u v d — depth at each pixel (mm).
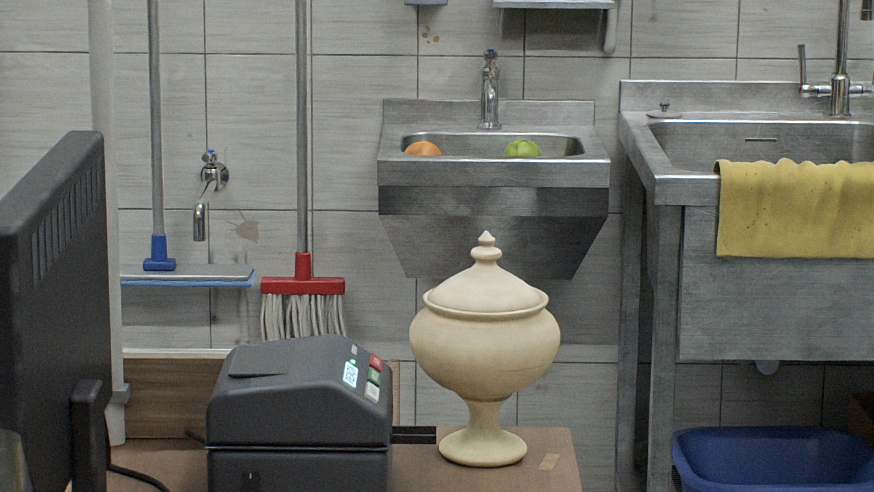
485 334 1962
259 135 3587
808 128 3479
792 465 3481
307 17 3534
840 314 3030
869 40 3544
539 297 2022
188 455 2058
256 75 3560
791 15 3533
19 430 1546
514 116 3561
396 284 3655
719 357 3047
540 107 3557
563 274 3430
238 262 3645
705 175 2973
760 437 3473
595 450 3735
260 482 1857
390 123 3562
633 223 3565
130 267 3587
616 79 3561
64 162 1769
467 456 2025
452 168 3232
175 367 2087
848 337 3039
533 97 3569
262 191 3612
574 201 3248
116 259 2039
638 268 3586
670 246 3020
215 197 3615
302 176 3537
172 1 3527
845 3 3464
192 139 3588
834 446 3462
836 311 3029
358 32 3540
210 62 3554
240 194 3614
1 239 1507
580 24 3536
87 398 1745
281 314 3596
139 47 3547
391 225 3284
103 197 1934
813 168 2970
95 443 1758
